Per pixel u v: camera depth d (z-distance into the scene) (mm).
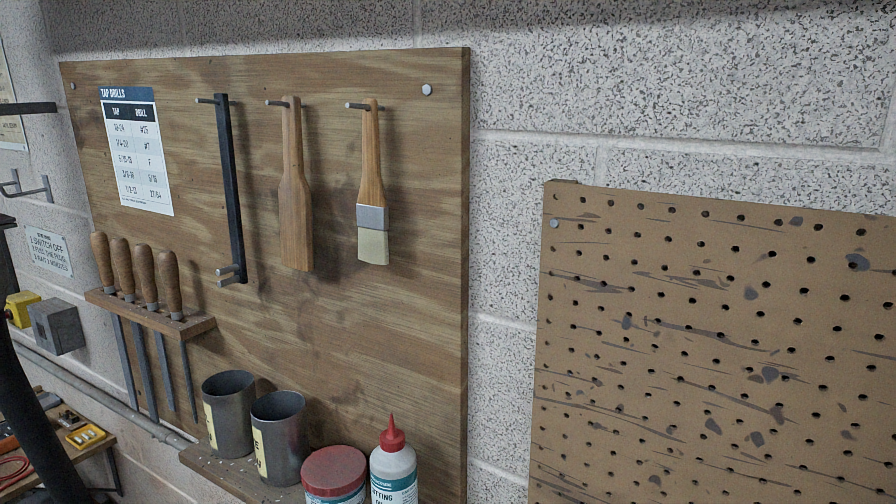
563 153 514
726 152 440
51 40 974
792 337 427
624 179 489
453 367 635
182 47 778
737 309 443
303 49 654
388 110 586
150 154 862
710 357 466
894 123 380
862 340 402
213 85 733
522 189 547
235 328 865
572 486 582
